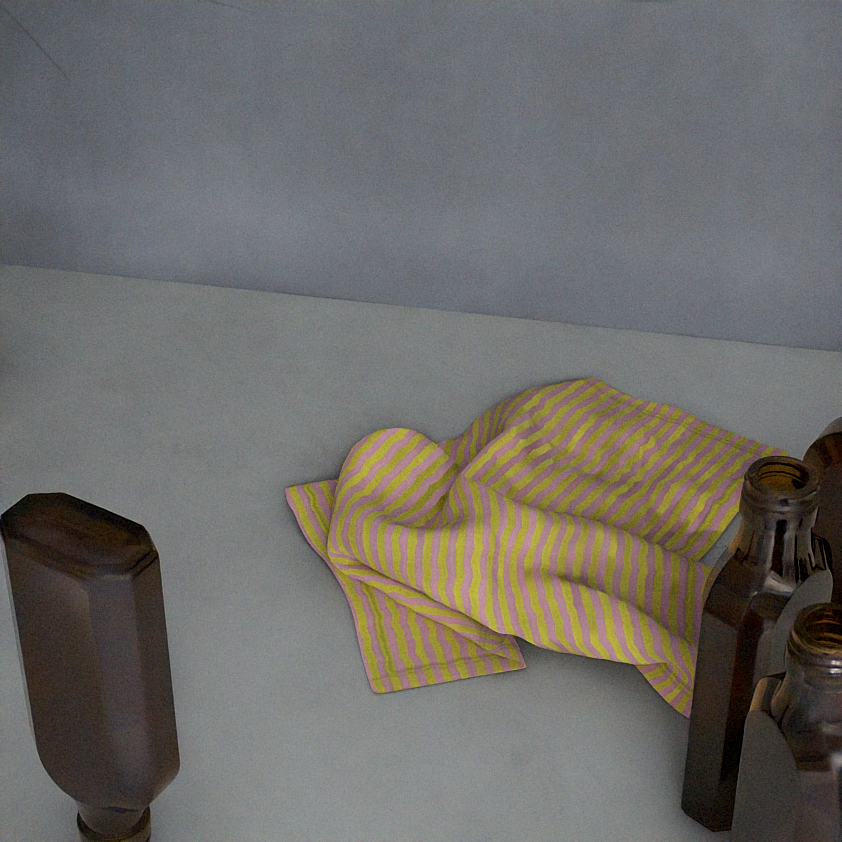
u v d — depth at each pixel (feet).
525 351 3.482
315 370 3.433
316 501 3.076
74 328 3.548
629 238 3.571
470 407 3.339
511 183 3.555
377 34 3.439
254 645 2.845
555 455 3.161
